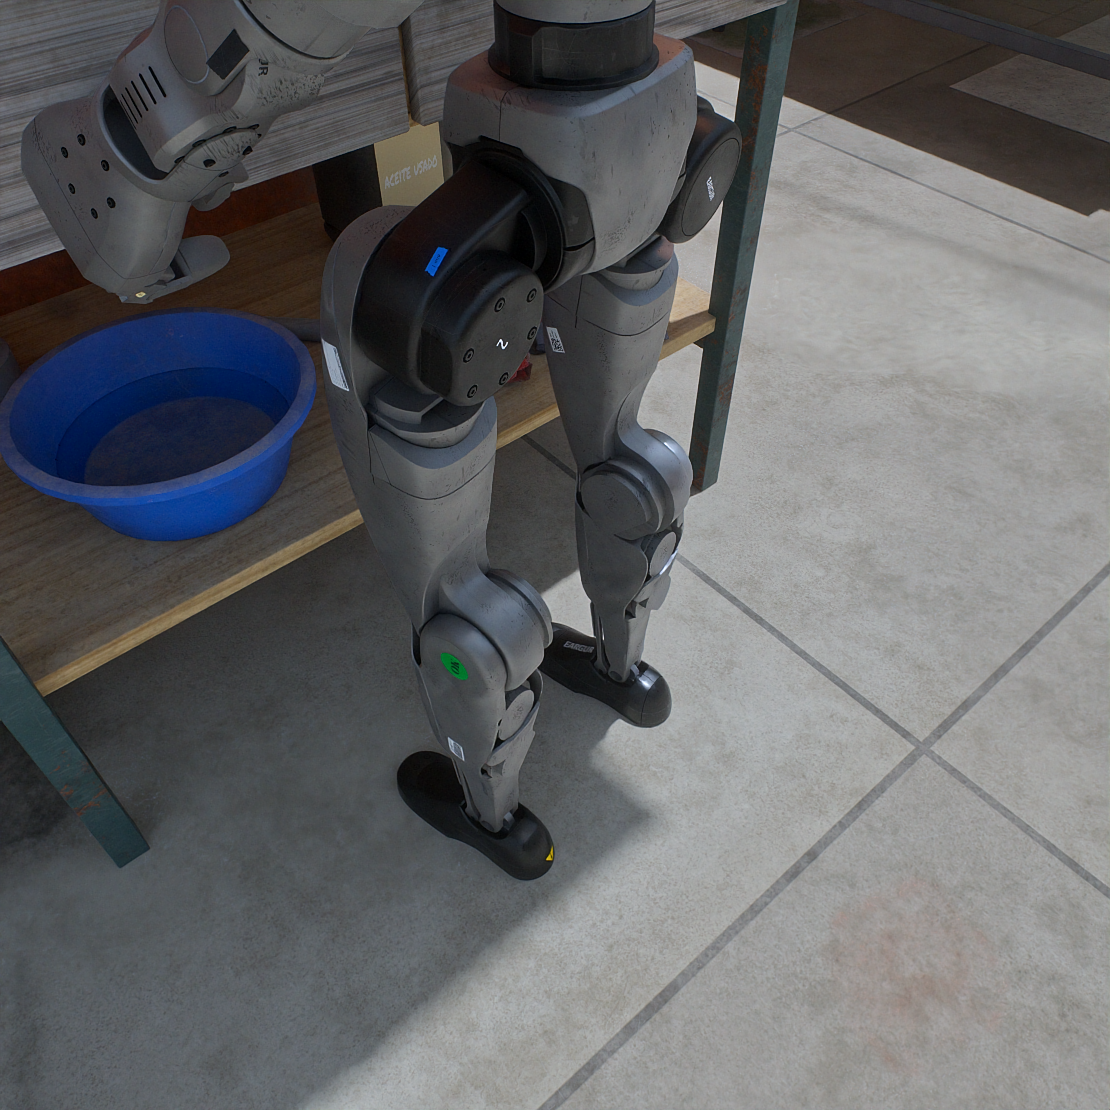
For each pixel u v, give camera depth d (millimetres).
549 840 988
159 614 866
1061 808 1048
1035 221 1940
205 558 913
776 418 1512
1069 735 1111
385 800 1058
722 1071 870
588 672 1125
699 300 1217
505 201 510
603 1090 860
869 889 986
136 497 815
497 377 553
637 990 919
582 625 1226
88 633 851
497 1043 887
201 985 924
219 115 379
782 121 2275
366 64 663
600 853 1014
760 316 1709
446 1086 863
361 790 1066
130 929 961
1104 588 1266
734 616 1236
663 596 1005
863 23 2727
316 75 384
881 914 968
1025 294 1754
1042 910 970
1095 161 2124
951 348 1639
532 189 518
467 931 958
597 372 783
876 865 1004
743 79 985
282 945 950
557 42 482
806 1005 909
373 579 1282
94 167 435
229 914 971
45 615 866
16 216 572
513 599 736
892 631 1218
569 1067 873
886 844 1020
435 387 527
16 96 536
